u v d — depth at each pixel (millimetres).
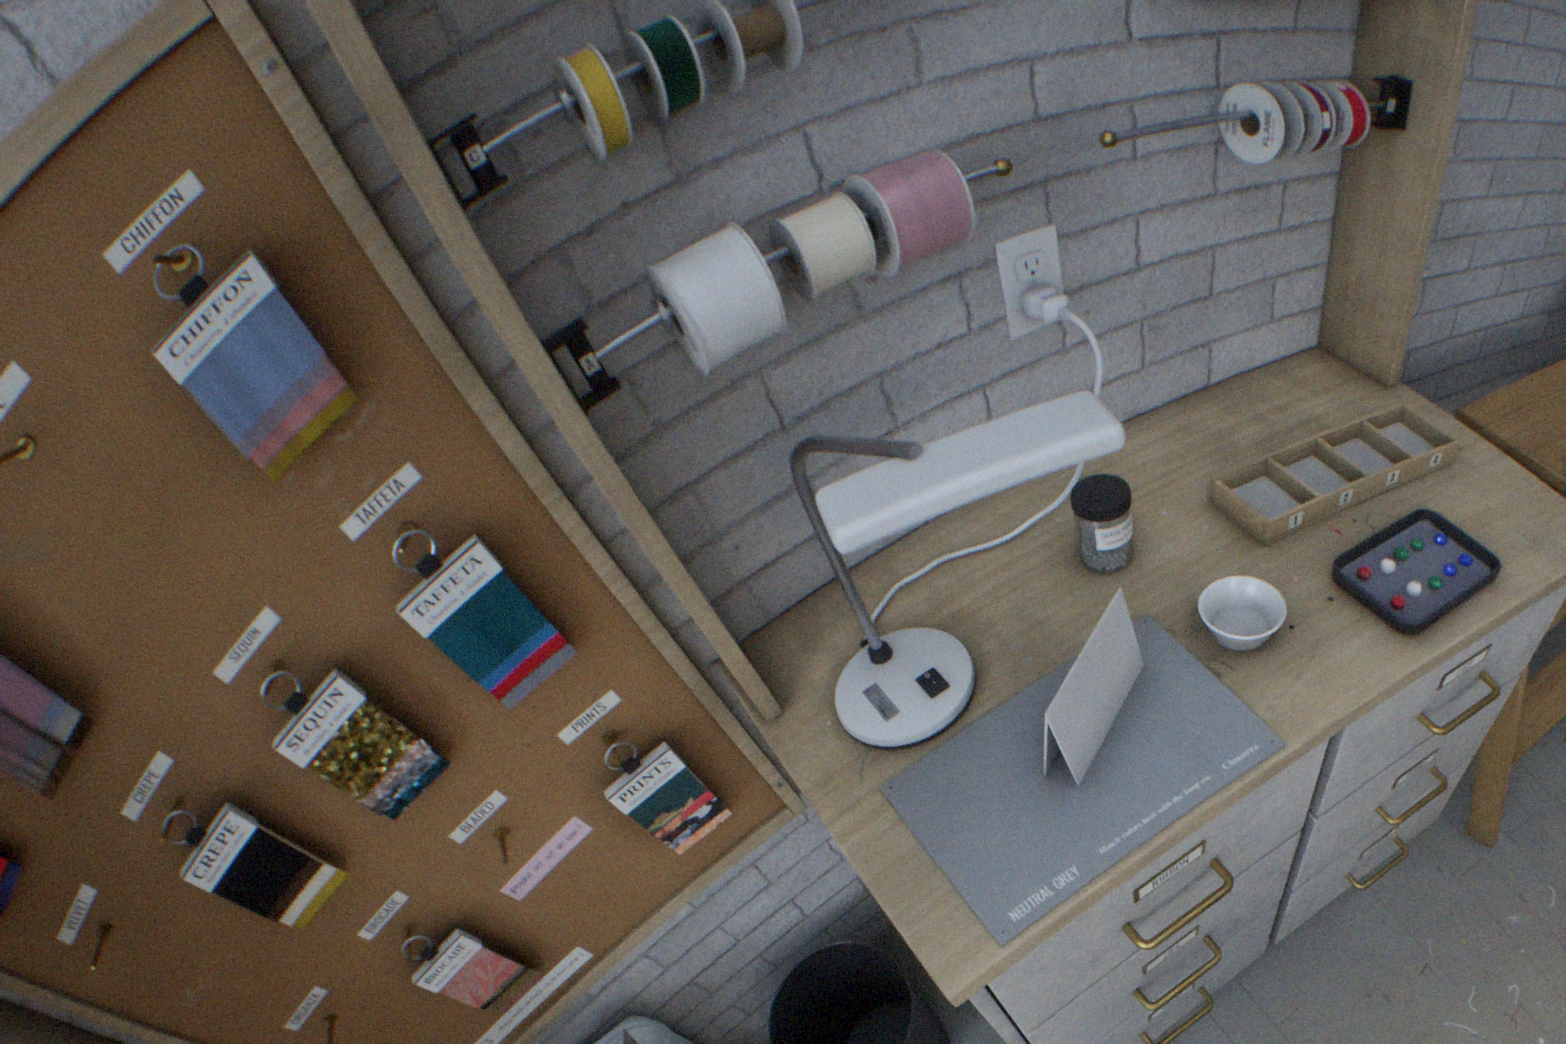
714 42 208
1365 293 747
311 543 329
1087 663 632
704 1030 1307
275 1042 596
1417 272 677
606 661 641
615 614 609
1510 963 1515
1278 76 463
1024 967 751
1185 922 837
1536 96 556
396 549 381
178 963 430
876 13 265
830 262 401
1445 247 798
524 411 405
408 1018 753
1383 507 788
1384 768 986
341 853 543
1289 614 748
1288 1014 1498
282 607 342
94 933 318
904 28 289
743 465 593
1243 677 729
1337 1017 1495
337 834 526
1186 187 567
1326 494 750
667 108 224
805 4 206
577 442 379
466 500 414
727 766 872
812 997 1307
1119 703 713
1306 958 1523
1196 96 462
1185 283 689
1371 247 682
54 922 267
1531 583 761
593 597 577
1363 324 791
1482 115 577
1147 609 751
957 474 417
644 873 904
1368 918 1540
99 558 162
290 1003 588
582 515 513
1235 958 1299
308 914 531
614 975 1031
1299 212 655
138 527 180
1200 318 746
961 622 753
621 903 912
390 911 637
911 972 1531
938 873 685
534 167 236
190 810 367
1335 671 730
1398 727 888
